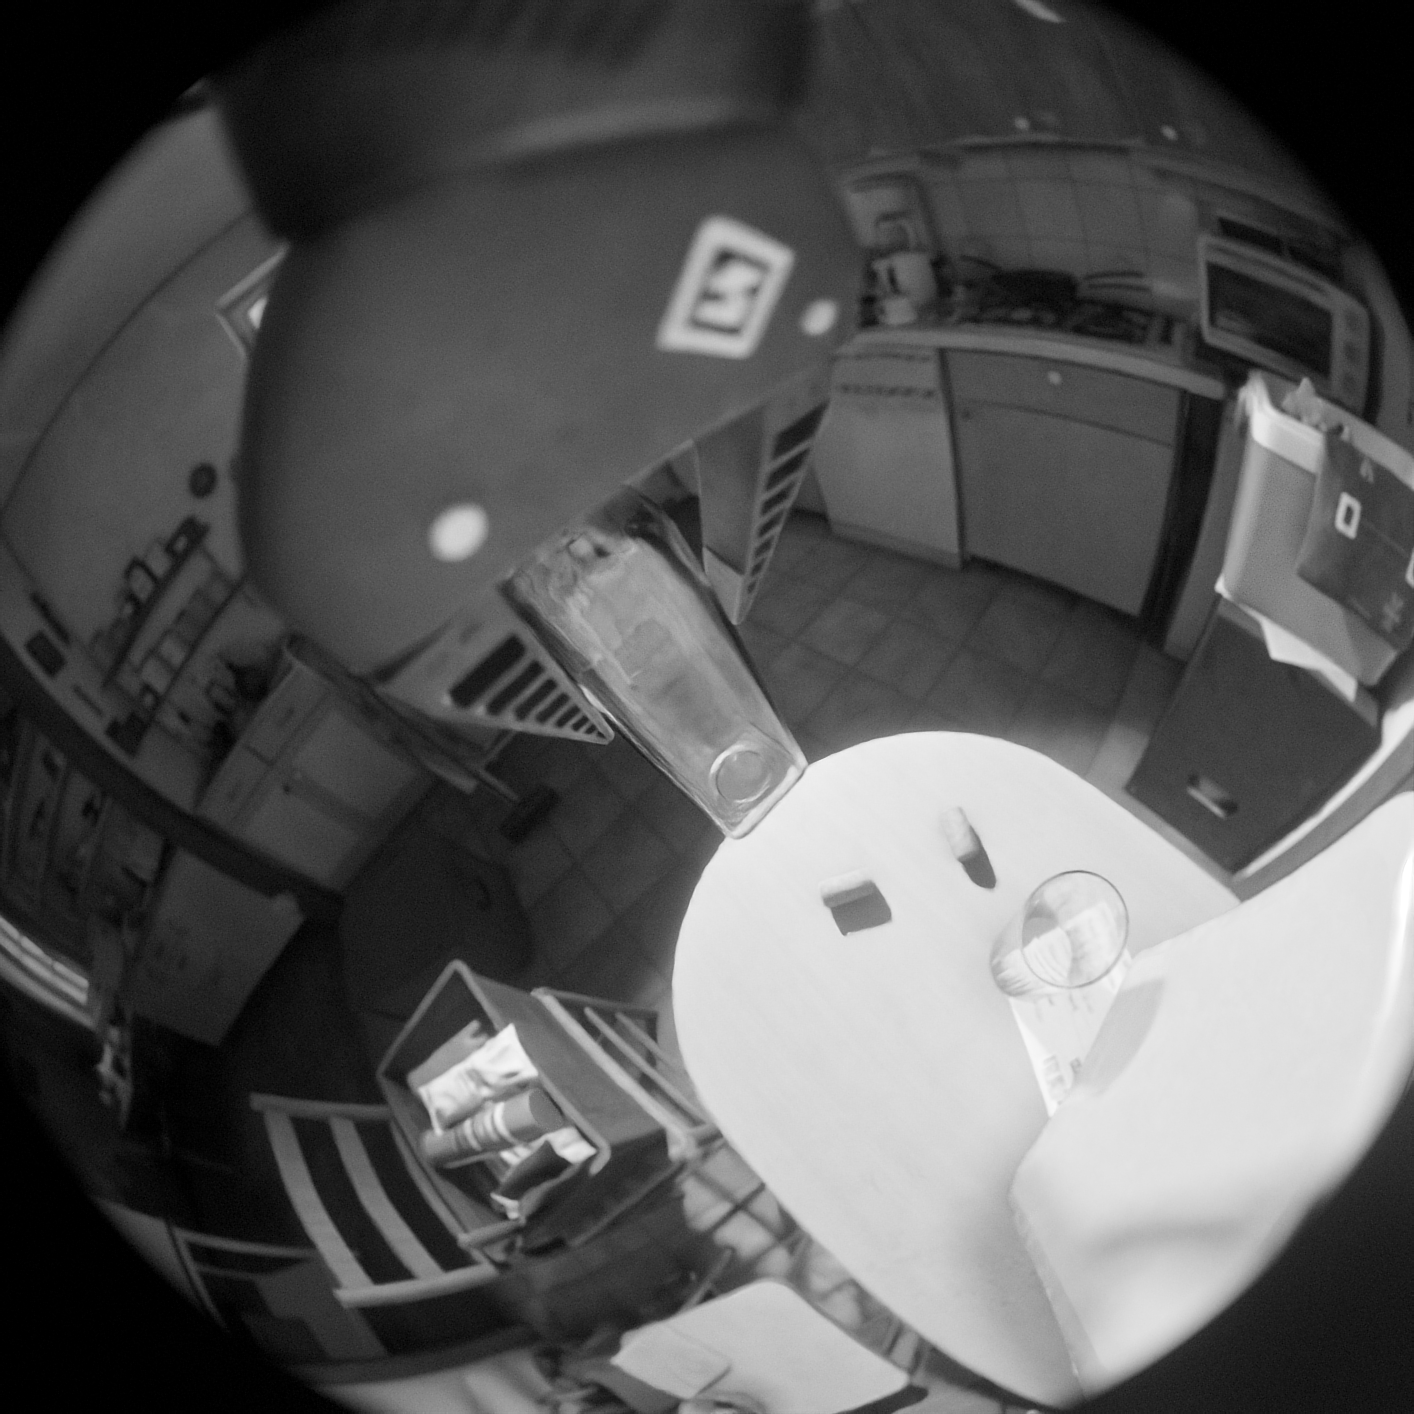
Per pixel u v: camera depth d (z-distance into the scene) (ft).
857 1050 1.009
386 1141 3.176
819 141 2.427
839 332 0.226
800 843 1.442
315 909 5.300
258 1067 4.251
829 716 4.704
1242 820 1.896
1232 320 1.282
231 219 1.675
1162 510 2.580
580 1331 1.474
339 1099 3.646
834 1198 0.756
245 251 2.231
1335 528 0.687
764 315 0.176
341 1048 4.162
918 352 3.285
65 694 2.121
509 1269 1.014
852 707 4.660
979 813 1.266
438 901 3.777
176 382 2.563
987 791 1.292
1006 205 2.505
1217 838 2.186
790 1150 0.885
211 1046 4.862
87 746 2.310
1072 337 2.264
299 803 4.990
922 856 1.266
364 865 6.107
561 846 4.982
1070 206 2.026
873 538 5.824
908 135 1.931
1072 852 1.073
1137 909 0.889
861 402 4.138
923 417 3.867
